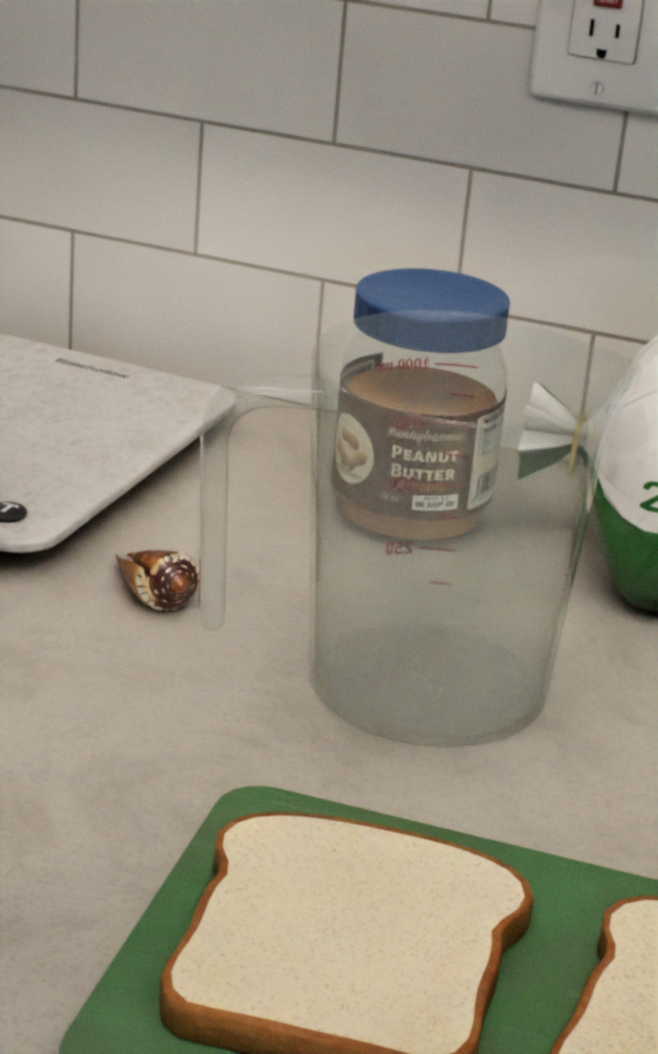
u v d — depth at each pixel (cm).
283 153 102.2
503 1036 60.5
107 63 103.7
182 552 90.6
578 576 91.6
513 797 74.3
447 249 101.1
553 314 100.5
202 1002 58.9
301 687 80.4
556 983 63.0
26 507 89.5
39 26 104.2
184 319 108.1
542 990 62.7
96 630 83.4
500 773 75.8
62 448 95.7
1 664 80.2
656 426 83.8
